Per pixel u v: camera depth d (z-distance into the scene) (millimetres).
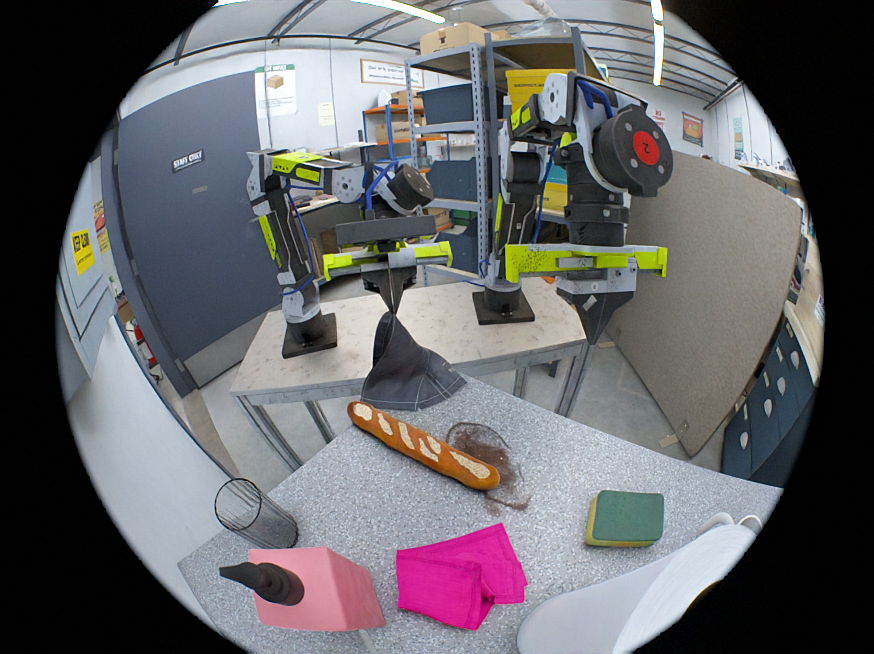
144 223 1039
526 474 331
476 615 169
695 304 1042
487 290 717
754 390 772
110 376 318
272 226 514
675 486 260
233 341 1831
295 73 1970
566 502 288
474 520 286
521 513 287
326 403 1603
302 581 131
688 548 61
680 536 194
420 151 3610
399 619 181
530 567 226
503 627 166
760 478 458
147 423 434
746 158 1323
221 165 1353
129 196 866
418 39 2610
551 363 1635
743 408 836
